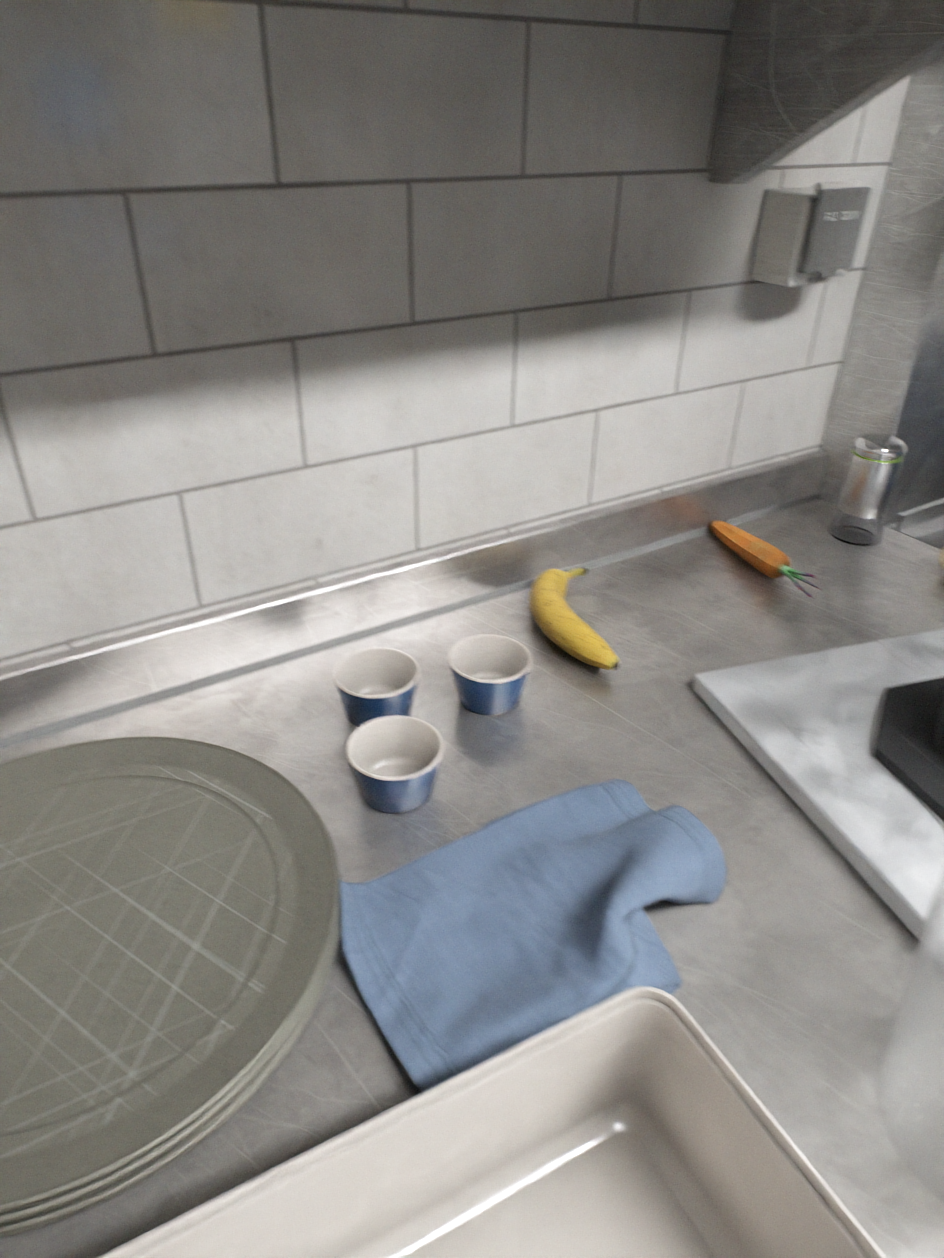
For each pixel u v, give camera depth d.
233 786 0.589
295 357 0.659
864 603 0.864
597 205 0.739
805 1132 0.419
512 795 0.619
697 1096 0.366
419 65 0.608
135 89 0.526
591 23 0.661
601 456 0.881
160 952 0.476
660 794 0.622
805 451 1.063
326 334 0.663
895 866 0.543
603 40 0.673
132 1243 0.288
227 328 0.621
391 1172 0.343
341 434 0.710
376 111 0.607
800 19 0.674
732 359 0.917
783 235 0.828
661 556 0.948
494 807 0.609
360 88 0.594
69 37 0.497
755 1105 0.332
